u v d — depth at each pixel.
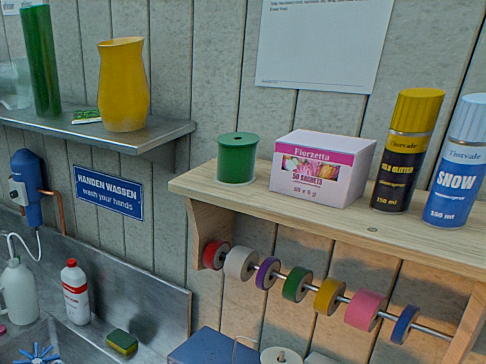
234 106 0.940
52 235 1.685
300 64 0.807
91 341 1.579
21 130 1.600
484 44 0.619
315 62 0.787
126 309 1.521
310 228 0.717
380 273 0.861
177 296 1.290
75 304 1.603
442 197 0.626
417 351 0.871
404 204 0.684
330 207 0.738
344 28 0.733
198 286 1.257
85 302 1.607
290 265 1.003
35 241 1.811
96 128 1.078
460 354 0.684
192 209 0.934
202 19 0.911
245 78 0.897
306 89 0.819
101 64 0.983
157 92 1.076
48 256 1.782
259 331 1.159
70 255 1.648
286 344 1.109
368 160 0.715
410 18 0.667
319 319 1.007
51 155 1.525
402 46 0.688
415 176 0.661
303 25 0.776
